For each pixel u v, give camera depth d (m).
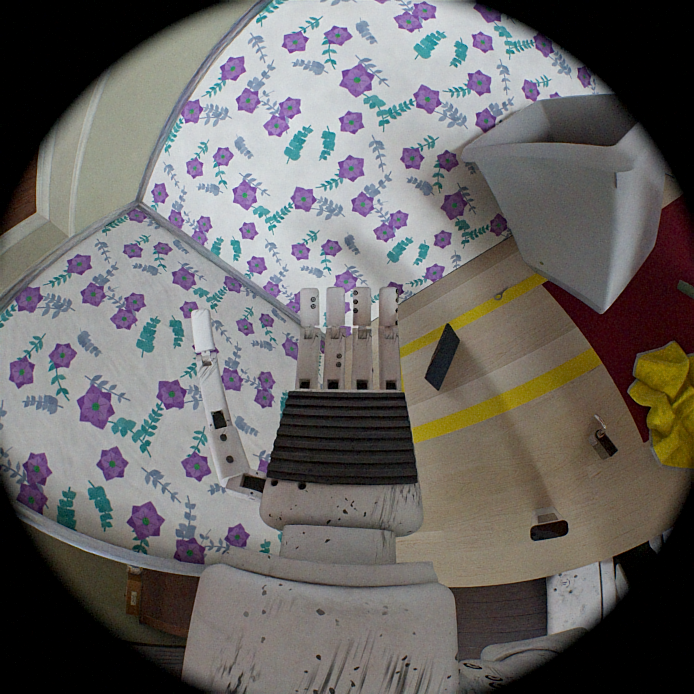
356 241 0.587
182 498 0.296
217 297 0.569
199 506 0.311
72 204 0.732
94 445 0.213
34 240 0.609
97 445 0.217
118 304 0.333
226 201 0.477
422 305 0.673
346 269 0.657
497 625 0.374
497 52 0.155
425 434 0.459
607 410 0.214
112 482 0.211
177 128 0.297
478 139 0.264
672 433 0.094
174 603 0.490
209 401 0.120
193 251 0.553
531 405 0.327
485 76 0.215
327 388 0.154
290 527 0.073
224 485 0.098
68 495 0.137
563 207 0.199
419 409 0.504
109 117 0.432
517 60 0.154
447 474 0.377
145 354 0.357
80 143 0.439
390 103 0.308
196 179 0.415
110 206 0.890
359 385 0.155
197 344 0.129
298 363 0.159
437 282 0.674
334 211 0.521
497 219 0.498
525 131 0.241
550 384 0.315
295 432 0.113
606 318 0.262
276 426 0.544
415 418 0.499
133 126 0.554
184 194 0.439
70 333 0.230
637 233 0.140
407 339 0.648
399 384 0.150
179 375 0.404
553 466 0.247
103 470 0.208
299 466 0.099
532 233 0.317
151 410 0.327
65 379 0.203
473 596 0.534
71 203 0.717
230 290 0.617
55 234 0.794
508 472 0.299
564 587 0.218
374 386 0.646
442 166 0.413
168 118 0.260
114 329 0.313
